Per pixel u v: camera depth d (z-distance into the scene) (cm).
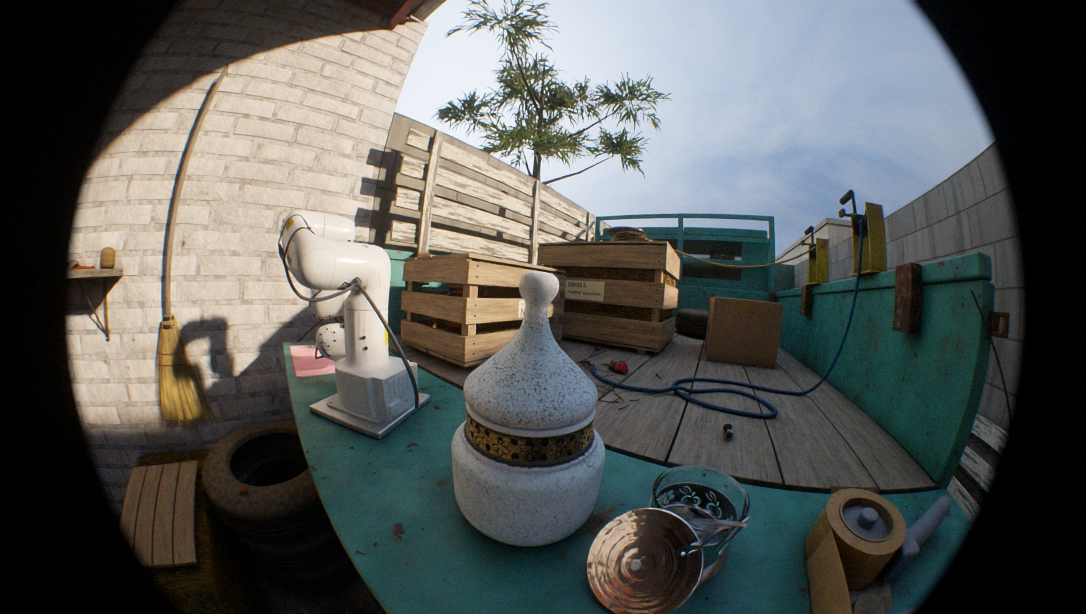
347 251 33.1
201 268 43.2
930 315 14.2
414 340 80.5
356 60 73.1
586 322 117.7
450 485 26.3
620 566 13.9
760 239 171.0
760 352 83.9
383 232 109.8
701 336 150.4
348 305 36.3
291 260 28.2
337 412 34.6
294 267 27.9
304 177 73.9
